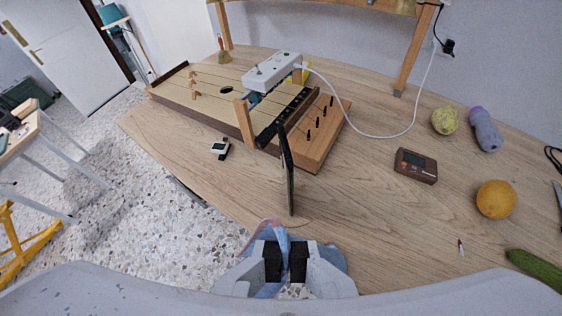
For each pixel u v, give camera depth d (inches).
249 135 13.91
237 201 13.21
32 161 41.01
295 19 24.53
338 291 2.27
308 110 15.43
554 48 9.20
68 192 49.27
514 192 8.51
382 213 11.77
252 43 32.13
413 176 12.93
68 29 54.89
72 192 49.20
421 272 9.02
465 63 15.91
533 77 11.80
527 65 11.62
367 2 14.89
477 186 11.91
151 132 18.79
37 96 92.92
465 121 16.81
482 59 14.39
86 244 37.96
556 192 9.93
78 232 40.06
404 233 10.71
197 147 16.73
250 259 3.11
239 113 12.42
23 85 82.16
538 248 7.96
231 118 15.48
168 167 15.53
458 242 9.58
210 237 39.91
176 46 65.87
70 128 76.12
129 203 45.98
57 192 49.49
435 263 9.17
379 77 22.63
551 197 9.94
